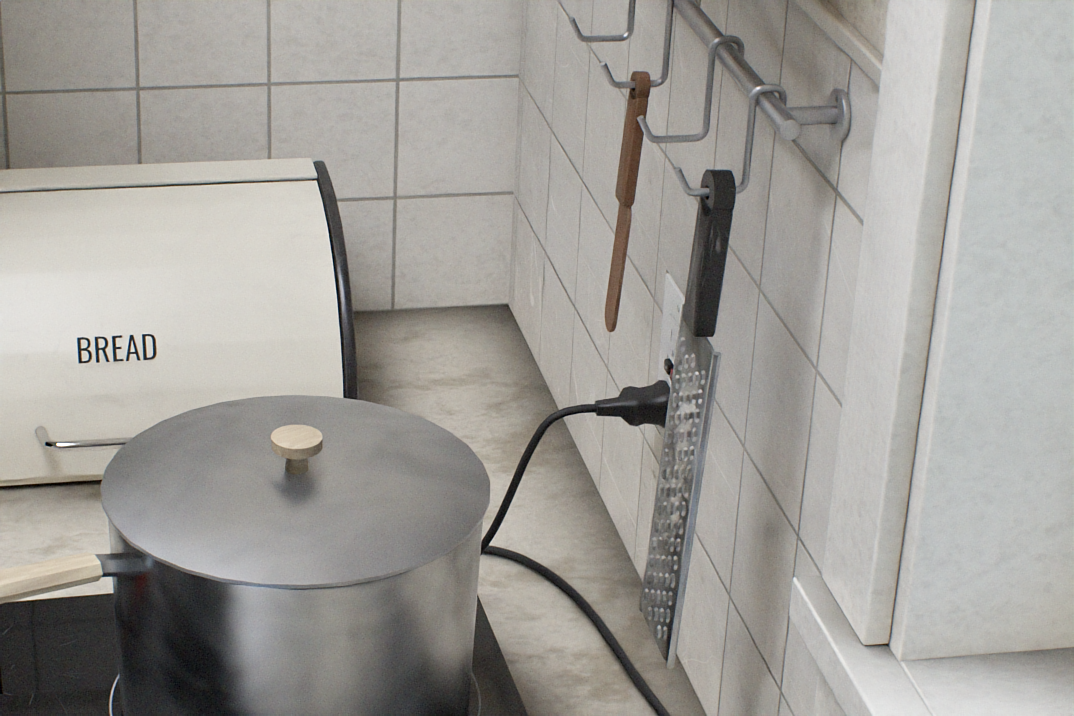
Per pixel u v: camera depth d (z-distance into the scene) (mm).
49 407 1846
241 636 1369
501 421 1989
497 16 2061
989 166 1151
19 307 1849
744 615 1530
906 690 1250
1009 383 1209
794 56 1373
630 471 1790
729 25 1489
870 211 1236
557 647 1695
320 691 1386
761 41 1429
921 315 1198
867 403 1256
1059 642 1291
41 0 1979
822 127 1333
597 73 1819
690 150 1588
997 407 1215
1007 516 1246
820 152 1339
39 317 1849
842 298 1317
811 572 1396
